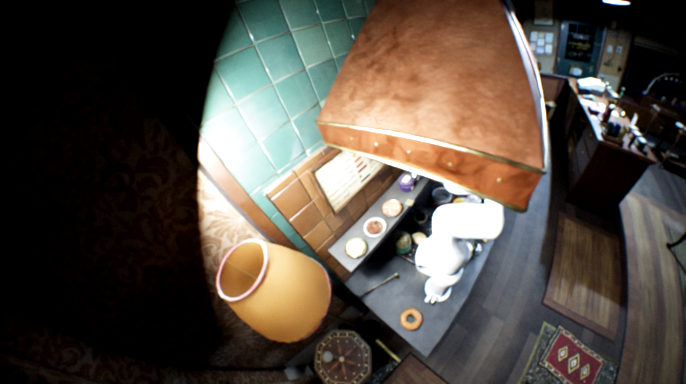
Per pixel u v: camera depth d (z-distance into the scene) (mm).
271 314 299
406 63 314
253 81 344
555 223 1271
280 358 839
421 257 511
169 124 265
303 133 480
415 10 319
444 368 932
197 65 255
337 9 384
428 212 992
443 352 1024
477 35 215
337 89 455
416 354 1088
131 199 246
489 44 200
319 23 376
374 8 435
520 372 655
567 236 1114
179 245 346
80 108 130
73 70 97
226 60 288
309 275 397
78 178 154
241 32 280
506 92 183
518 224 1487
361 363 810
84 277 174
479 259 747
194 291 397
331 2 365
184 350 404
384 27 382
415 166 320
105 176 197
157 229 300
